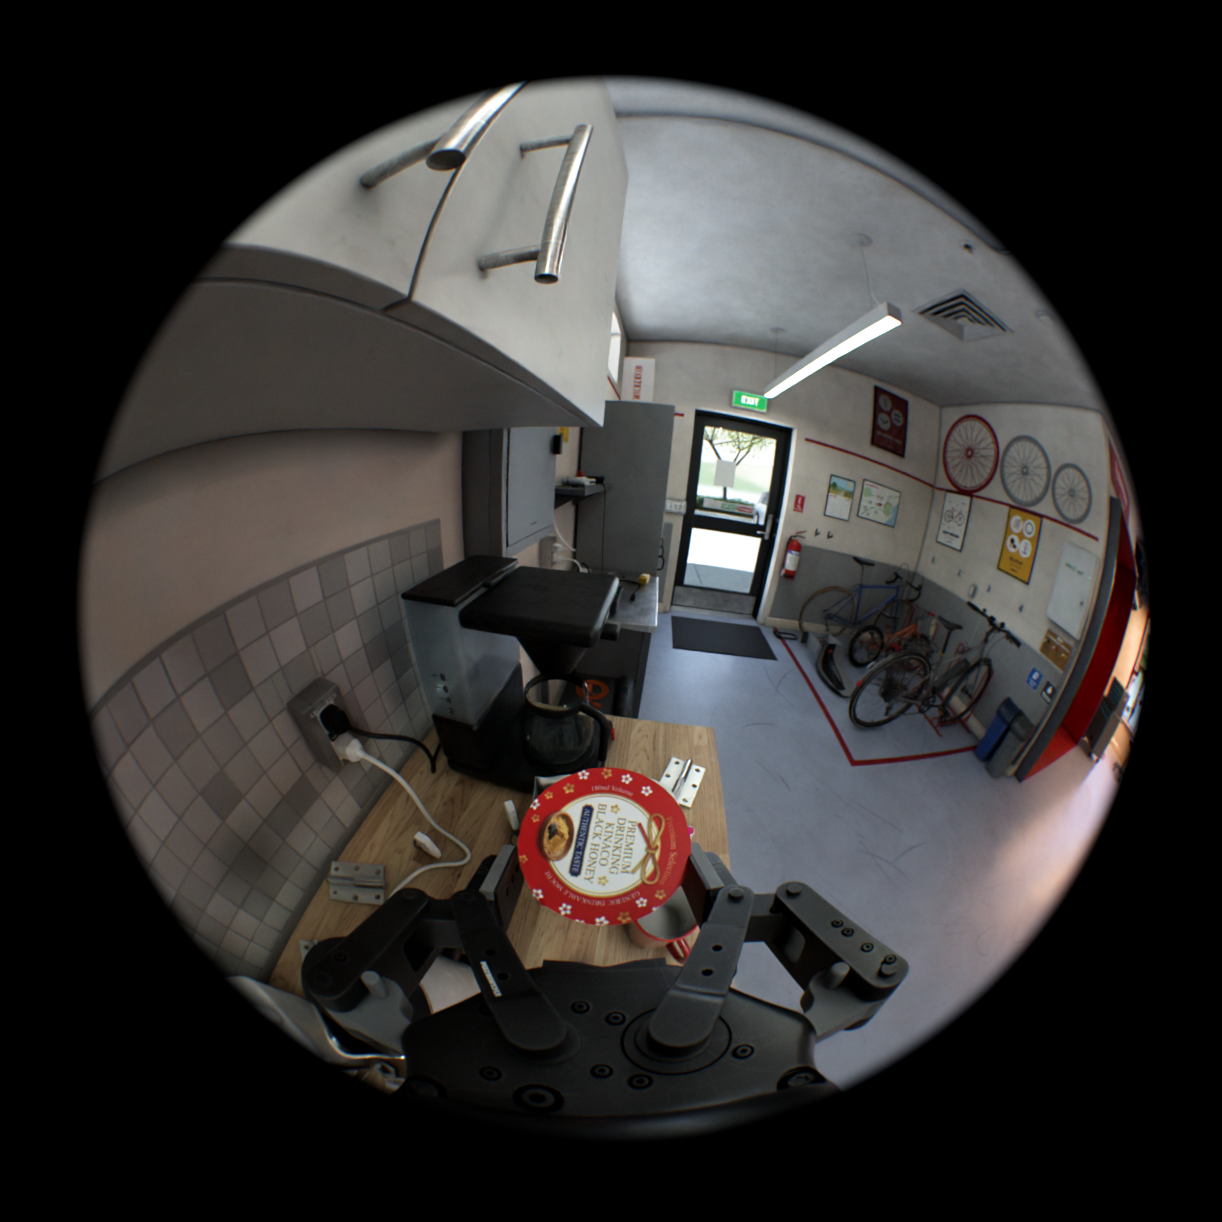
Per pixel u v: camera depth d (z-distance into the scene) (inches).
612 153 4.83
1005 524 54.15
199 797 3.72
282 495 9.17
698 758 23.64
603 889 3.67
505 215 3.21
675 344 94.45
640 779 5.16
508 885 3.43
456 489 24.24
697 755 23.93
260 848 6.20
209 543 5.66
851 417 93.01
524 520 30.17
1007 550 54.23
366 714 16.52
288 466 9.04
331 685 12.48
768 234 27.77
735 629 128.05
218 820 4.33
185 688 4.44
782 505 117.19
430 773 19.51
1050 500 29.38
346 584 14.45
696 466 119.98
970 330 21.84
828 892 33.75
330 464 11.61
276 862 6.83
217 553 6.17
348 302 2.16
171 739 3.12
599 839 4.33
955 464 77.25
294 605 10.94
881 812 46.85
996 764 42.38
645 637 47.67
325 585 12.89
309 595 11.85
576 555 69.37
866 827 44.47
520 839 4.30
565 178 2.31
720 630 126.22
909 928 19.82
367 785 15.90
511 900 3.40
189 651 4.85
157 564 3.03
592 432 58.48
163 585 3.45
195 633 5.21
